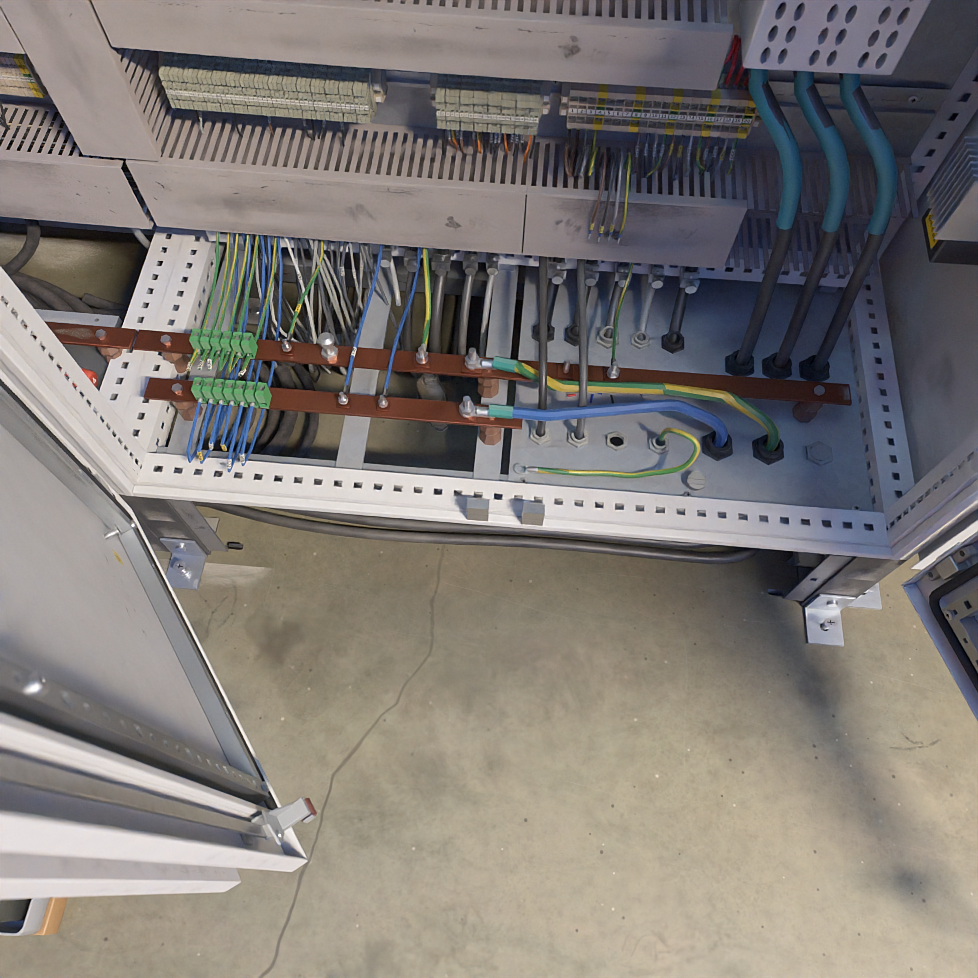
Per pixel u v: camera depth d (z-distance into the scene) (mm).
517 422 998
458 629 1165
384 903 1011
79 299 1282
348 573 1202
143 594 884
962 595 907
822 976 983
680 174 1032
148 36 819
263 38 808
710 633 1166
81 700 449
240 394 978
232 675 1133
